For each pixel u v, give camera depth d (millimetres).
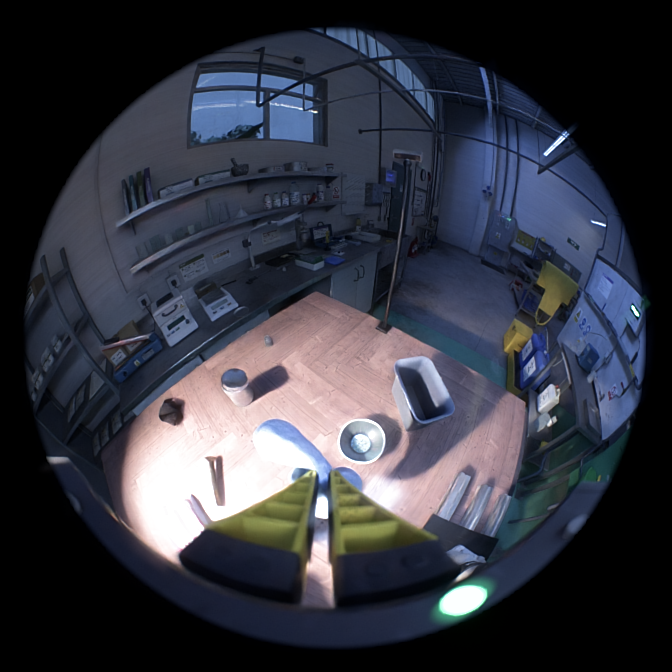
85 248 293
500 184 3038
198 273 1126
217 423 528
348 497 52
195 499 324
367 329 865
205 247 1077
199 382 642
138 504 214
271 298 1075
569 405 1091
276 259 1548
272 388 642
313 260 1331
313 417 567
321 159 1346
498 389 594
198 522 253
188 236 805
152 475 329
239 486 389
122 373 570
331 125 1113
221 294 1008
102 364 593
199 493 343
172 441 447
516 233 3652
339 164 1529
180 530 210
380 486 407
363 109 1133
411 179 2810
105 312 595
